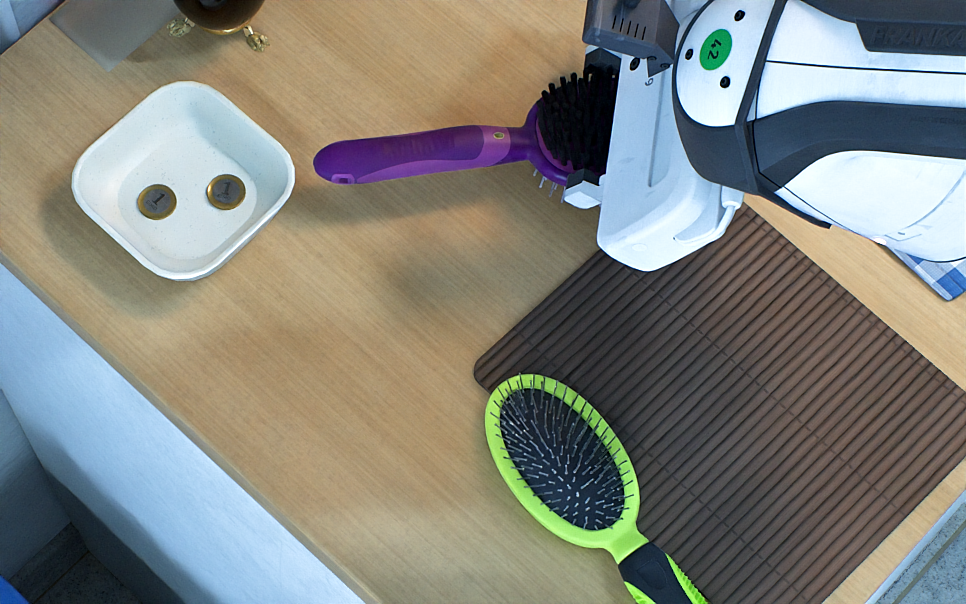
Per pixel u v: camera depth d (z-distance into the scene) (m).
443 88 1.079
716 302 1.021
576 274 1.028
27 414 1.497
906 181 0.755
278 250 1.040
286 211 1.050
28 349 1.249
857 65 0.693
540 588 0.964
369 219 1.047
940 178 0.759
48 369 1.247
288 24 1.097
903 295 1.026
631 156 0.950
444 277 1.033
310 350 1.017
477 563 0.970
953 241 0.793
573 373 1.006
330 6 1.102
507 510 0.981
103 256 1.040
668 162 0.925
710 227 0.898
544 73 1.083
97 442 1.321
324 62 1.087
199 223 1.043
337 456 0.993
